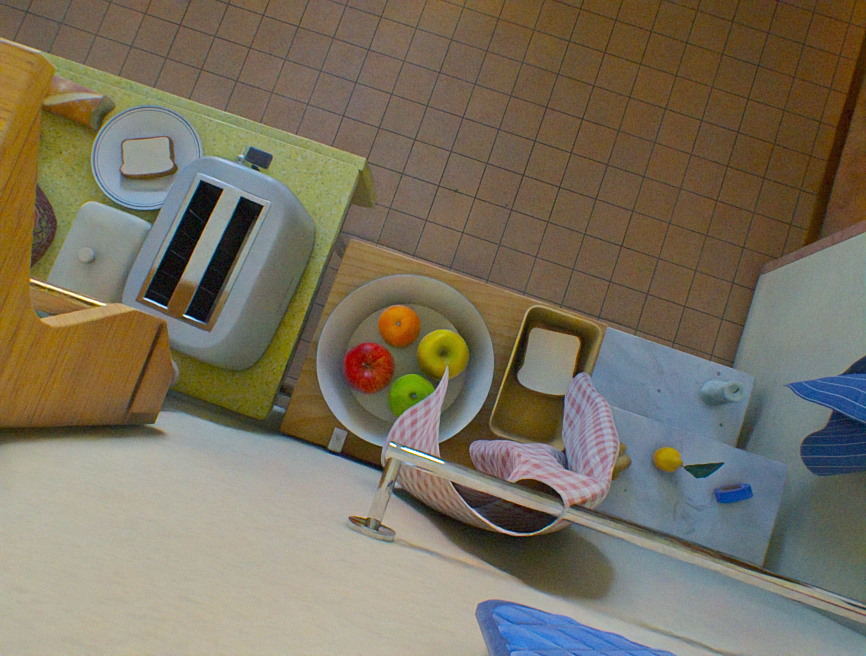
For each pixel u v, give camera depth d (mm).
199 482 505
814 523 1264
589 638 307
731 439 1578
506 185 1906
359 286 1107
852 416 989
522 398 1082
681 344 1856
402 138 1919
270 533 425
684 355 1601
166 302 984
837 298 1449
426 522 686
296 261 1032
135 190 1113
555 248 1885
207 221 1005
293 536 437
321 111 1927
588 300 1868
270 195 928
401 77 1941
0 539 269
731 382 1480
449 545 599
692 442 1329
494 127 1926
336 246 1391
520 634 274
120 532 327
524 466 604
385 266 1111
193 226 967
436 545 578
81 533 307
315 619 299
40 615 218
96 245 1044
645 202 1903
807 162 1922
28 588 234
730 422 1583
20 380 441
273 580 334
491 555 622
